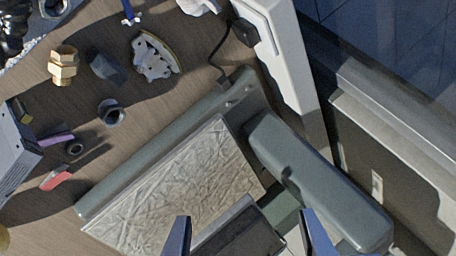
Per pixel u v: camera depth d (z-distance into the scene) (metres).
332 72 0.824
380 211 0.651
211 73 0.745
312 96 0.794
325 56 0.842
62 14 0.494
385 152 0.775
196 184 0.784
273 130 0.788
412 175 0.739
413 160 0.722
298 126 0.881
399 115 0.725
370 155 0.854
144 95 0.687
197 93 0.755
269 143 0.777
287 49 0.670
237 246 0.681
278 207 1.106
